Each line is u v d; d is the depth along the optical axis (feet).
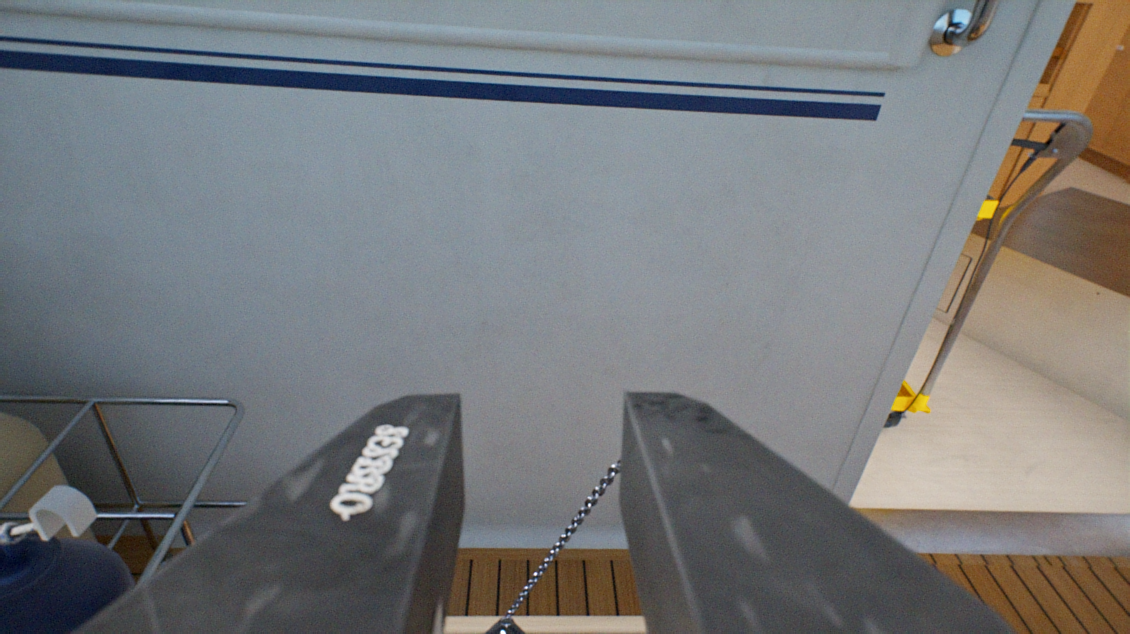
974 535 4.747
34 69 2.733
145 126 2.876
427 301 3.422
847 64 2.804
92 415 3.739
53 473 3.297
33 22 2.641
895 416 5.119
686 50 2.737
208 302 3.370
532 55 2.780
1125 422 5.996
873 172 3.137
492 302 3.442
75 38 2.678
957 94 2.952
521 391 3.781
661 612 0.293
